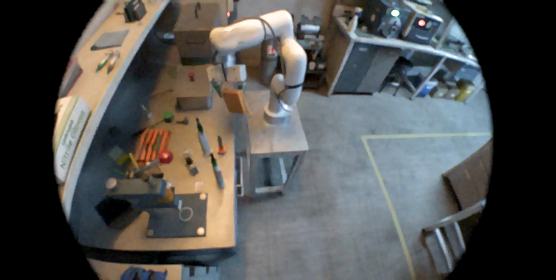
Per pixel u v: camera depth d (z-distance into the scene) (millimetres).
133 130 814
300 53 650
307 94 2350
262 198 1577
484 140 2331
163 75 1032
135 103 901
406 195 1724
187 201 663
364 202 1648
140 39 660
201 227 621
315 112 2193
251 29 553
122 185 408
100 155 728
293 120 1105
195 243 603
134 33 678
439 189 1795
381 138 2085
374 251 1423
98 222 588
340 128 2098
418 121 2324
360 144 2004
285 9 1987
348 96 2417
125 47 621
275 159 1795
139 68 1050
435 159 2008
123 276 448
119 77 544
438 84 2594
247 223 1456
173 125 852
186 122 847
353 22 1684
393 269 1352
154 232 591
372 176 1803
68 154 354
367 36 1763
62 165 329
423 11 1598
